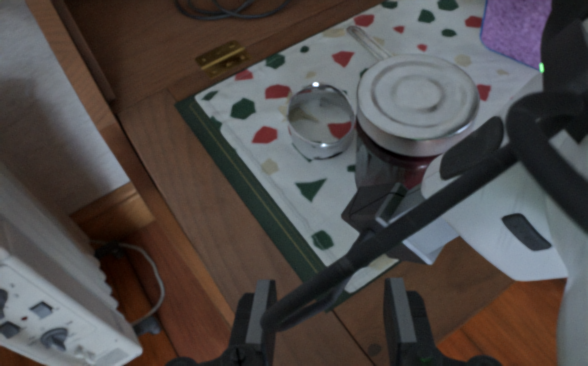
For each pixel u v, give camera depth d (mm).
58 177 1003
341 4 490
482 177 103
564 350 83
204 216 352
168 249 1206
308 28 471
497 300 1035
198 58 460
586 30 127
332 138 381
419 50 434
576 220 57
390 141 263
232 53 457
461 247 316
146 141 403
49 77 833
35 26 753
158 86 443
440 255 314
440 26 452
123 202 1152
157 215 534
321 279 115
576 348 77
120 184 1129
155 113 422
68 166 999
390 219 221
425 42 440
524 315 1007
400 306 165
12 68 778
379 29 457
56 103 878
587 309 77
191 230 346
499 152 103
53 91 857
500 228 164
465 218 170
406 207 216
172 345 1059
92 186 1080
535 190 141
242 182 366
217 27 488
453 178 161
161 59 467
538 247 158
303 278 314
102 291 942
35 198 831
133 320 1099
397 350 151
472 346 982
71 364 823
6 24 721
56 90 859
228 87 429
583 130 102
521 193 145
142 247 1217
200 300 1115
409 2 480
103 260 1204
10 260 568
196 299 1117
